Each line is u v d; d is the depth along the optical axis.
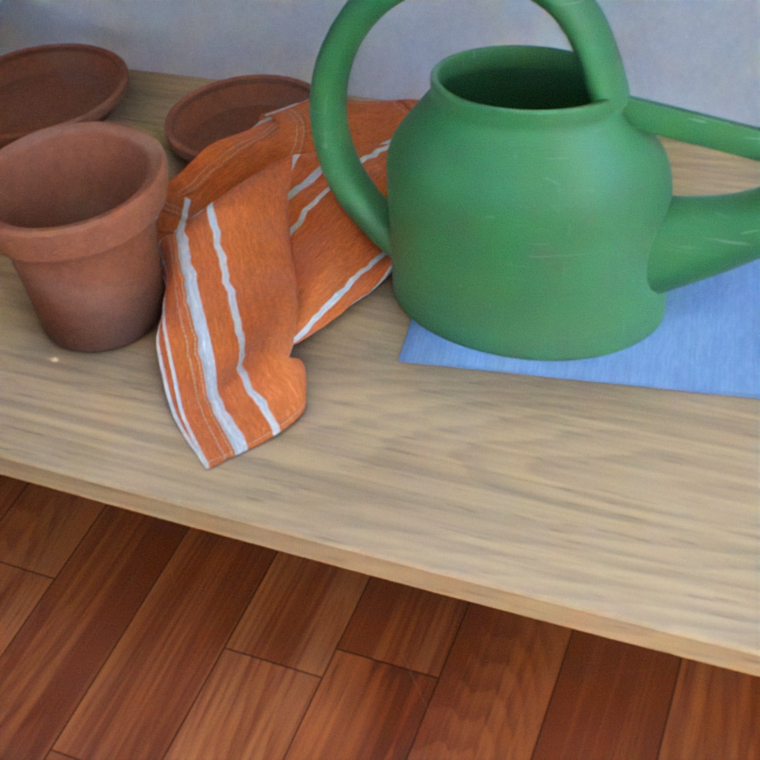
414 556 0.541
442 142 0.575
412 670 0.727
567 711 0.697
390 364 0.639
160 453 0.603
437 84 0.573
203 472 0.590
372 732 0.697
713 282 0.665
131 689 0.732
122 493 0.590
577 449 0.582
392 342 0.652
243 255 0.673
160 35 0.951
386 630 0.751
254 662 0.741
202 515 0.575
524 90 0.624
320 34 0.894
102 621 0.773
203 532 0.824
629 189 0.560
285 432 0.607
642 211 0.568
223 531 0.578
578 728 0.688
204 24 0.927
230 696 0.723
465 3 0.830
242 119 0.837
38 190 0.662
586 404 0.604
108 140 0.657
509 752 0.680
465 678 0.720
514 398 0.612
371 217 0.655
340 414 0.613
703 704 0.693
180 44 0.950
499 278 0.594
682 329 0.633
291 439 0.603
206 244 0.673
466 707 0.705
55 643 0.763
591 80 0.544
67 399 0.639
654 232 0.582
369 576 0.784
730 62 0.785
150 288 0.657
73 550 0.820
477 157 0.565
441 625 0.750
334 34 0.581
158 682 0.735
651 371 0.613
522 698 0.706
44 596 0.792
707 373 0.610
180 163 0.809
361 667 0.732
